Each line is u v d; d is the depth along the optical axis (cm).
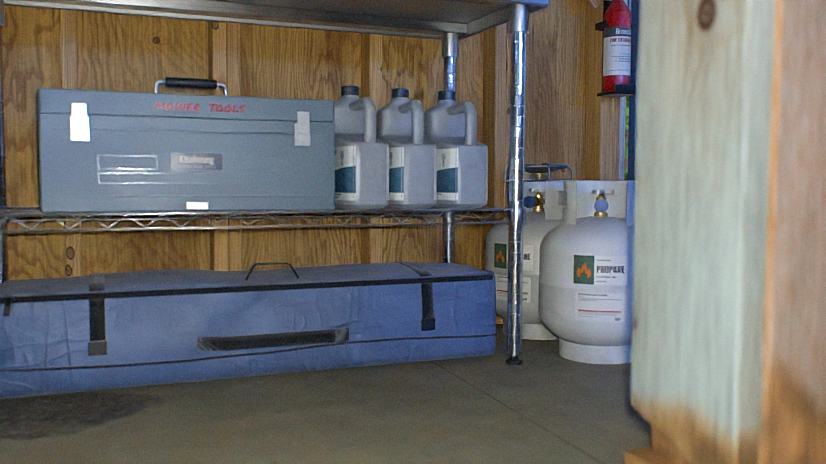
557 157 257.0
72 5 188.6
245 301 170.5
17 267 198.4
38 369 153.8
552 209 217.9
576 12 256.4
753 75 79.3
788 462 84.2
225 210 164.6
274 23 207.2
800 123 81.8
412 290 185.2
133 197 157.7
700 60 85.1
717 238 83.2
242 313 170.0
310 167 170.5
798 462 84.8
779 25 80.1
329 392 163.9
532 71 251.5
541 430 139.6
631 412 150.8
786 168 81.5
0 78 179.4
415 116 182.8
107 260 206.4
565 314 188.7
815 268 84.0
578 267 185.8
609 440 134.4
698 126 85.6
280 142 167.8
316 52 224.3
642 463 95.7
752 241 80.6
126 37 204.8
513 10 183.8
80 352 157.1
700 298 85.7
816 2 81.7
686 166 87.4
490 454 127.2
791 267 82.6
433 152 184.8
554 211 218.1
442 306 187.9
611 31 242.6
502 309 219.9
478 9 203.3
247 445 130.9
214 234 207.9
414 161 183.0
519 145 185.8
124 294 160.6
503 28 236.6
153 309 163.4
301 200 170.2
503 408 153.0
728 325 81.9
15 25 194.9
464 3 196.5
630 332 185.9
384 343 182.3
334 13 206.5
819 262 84.2
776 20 80.2
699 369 86.1
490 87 239.9
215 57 205.1
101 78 203.1
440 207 197.2
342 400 158.0
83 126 151.5
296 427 140.6
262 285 171.3
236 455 126.1
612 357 190.4
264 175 167.0
